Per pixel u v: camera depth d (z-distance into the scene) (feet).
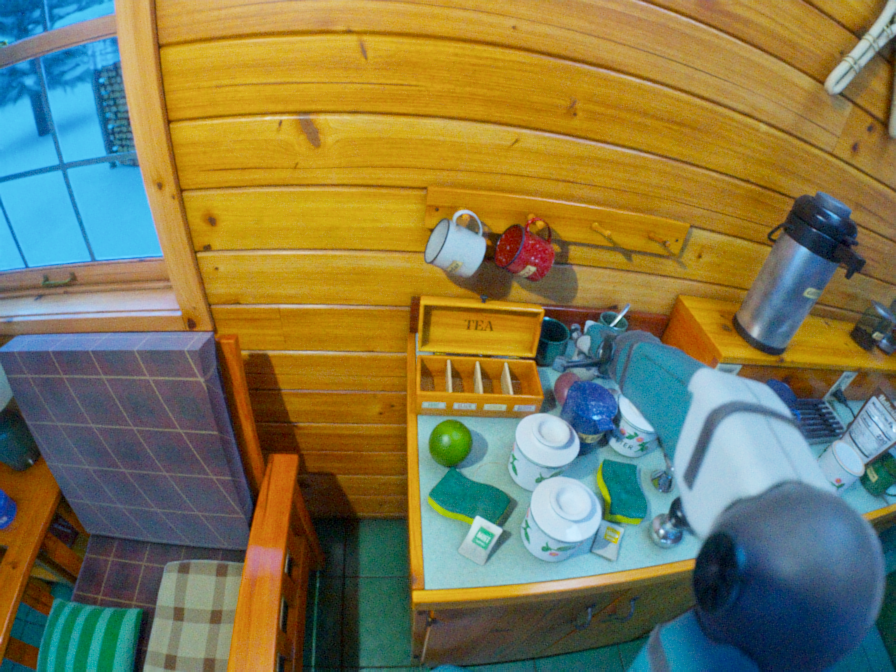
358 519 4.990
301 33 1.610
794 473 0.606
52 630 1.993
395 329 3.023
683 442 0.857
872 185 2.380
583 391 2.301
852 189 2.416
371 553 4.701
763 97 1.968
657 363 1.157
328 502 4.646
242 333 2.859
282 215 2.295
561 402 2.580
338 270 2.623
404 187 2.302
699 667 0.538
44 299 2.483
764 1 1.539
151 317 2.554
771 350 2.639
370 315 2.908
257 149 1.986
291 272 2.579
